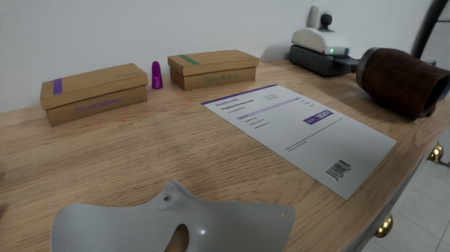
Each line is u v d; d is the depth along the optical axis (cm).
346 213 22.8
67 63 43.3
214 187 25.7
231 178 27.1
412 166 29.9
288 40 77.1
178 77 49.7
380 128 39.4
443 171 153.9
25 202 21.0
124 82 39.1
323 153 31.8
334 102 48.1
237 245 18.2
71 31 40.9
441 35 139.3
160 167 28.0
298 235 20.6
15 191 22.1
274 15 68.6
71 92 34.0
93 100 37.3
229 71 51.9
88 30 42.8
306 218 22.3
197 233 18.7
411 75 38.8
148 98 44.9
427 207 122.5
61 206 21.3
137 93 42.0
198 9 54.7
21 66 38.1
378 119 42.6
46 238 17.9
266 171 28.4
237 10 60.8
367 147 33.6
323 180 27.1
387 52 43.8
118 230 19.2
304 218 22.3
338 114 42.9
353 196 24.9
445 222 112.9
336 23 87.9
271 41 73.1
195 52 60.3
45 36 38.4
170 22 52.5
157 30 51.7
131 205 22.6
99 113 39.0
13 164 25.9
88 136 32.7
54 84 36.4
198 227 19.0
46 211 20.4
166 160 29.2
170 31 53.6
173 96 46.1
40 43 38.4
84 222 17.8
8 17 34.0
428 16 151.3
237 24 63.1
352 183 26.7
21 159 26.9
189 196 21.7
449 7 132.9
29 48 37.6
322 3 77.8
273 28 70.9
